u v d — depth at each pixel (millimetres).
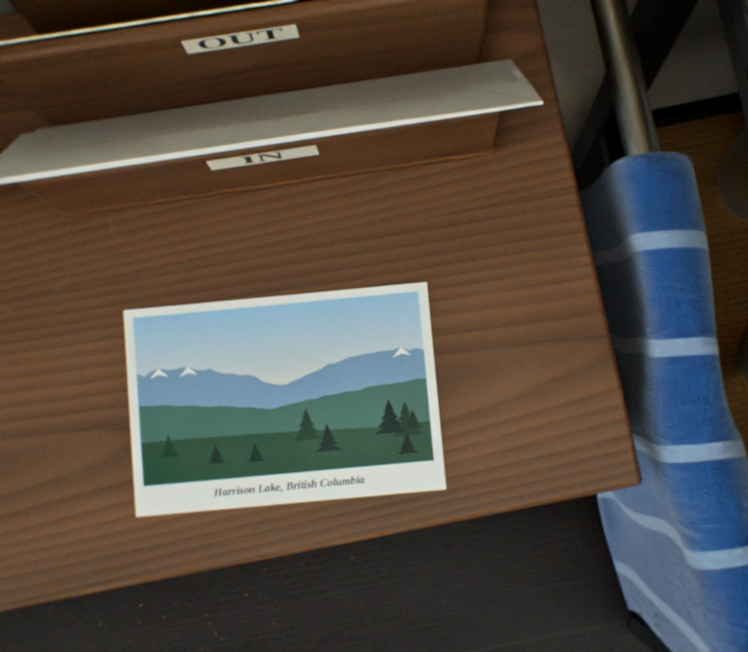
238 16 541
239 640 1393
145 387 626
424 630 1388
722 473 599
